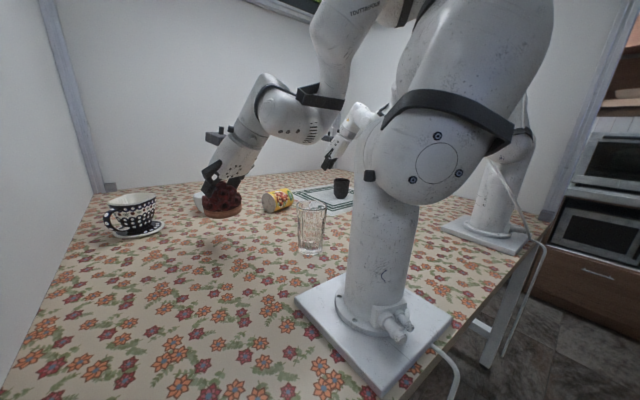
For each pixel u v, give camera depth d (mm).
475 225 718
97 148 993
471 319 424
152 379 289
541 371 1160
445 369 1153
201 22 1089
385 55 1350
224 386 285
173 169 1188
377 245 311
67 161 724
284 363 315
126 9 931
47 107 646
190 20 1062
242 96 1293
